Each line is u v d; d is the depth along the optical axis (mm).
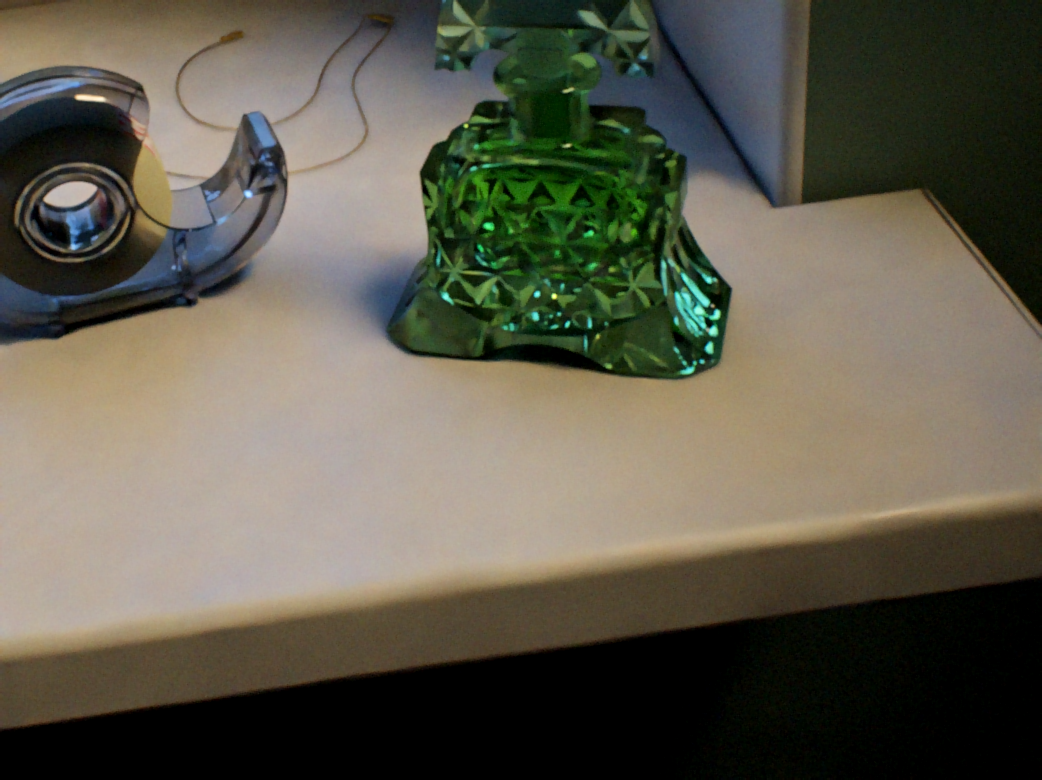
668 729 596
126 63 618
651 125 530
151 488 398
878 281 440
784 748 607
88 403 431
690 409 401
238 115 569
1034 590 576
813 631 577
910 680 594
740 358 417
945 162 481
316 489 391
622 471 384
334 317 453
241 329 453
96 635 359
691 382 410
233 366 438
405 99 566
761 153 497
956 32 459
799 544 363
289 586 363
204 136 558
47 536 387
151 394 431
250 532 380
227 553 374
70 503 396
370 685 570
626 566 362
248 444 408
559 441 396
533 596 363
